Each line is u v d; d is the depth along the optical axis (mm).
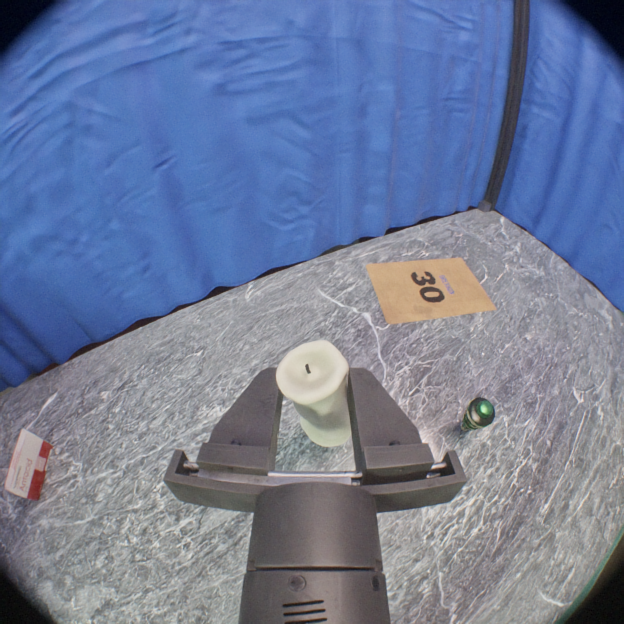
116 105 214
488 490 238
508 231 595
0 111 119
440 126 452
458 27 286
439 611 150
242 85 277
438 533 216
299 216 458
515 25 269
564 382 310
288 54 260
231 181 362
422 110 404
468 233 583
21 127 155
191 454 296
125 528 221
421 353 377
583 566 121
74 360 394
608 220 356
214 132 301
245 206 404
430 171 528
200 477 112
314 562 67
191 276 437
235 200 386
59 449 279
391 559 205
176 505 250
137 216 332
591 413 264
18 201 207
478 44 313
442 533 215
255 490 107
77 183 254
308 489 95
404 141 450
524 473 240
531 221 583
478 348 373
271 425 144
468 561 185
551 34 225
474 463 264
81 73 161
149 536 219
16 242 239
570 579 118
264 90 291
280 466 287
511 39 309
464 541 203
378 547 81
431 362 366
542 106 377
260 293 477
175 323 442
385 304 442
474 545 197
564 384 308
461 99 412
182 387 360
